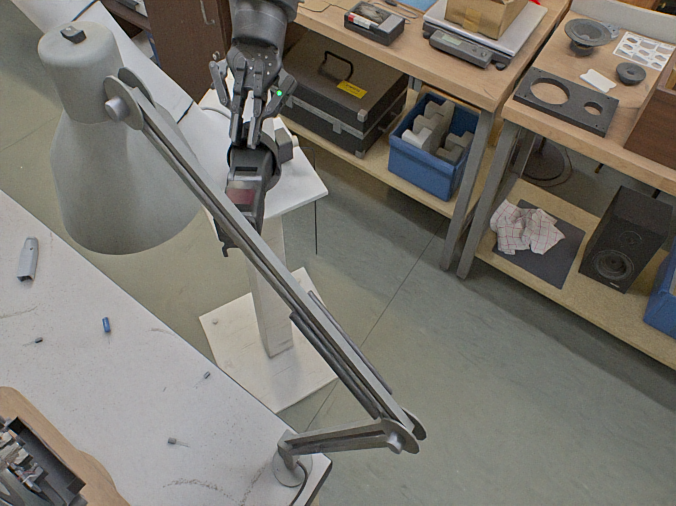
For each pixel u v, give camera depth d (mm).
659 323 1746
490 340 1888
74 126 424
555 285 1866
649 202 1708
